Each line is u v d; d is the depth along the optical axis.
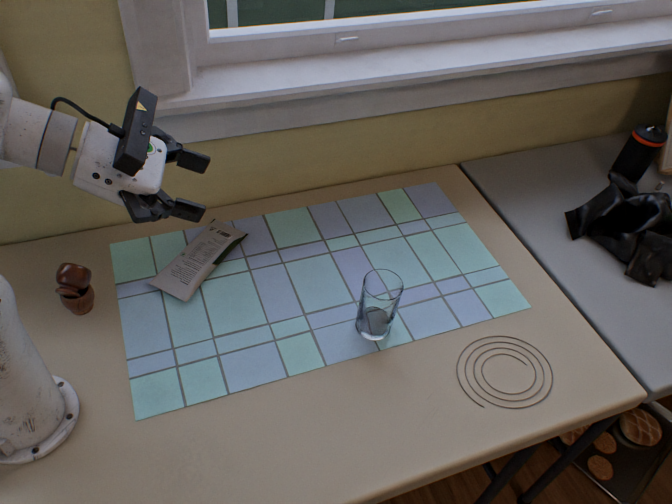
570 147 1.307
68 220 0.979
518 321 0.933
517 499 1.453
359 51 1.006
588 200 1.174
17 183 0.892
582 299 0.979
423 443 0.770
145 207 0.696
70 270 0.815
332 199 1.110
